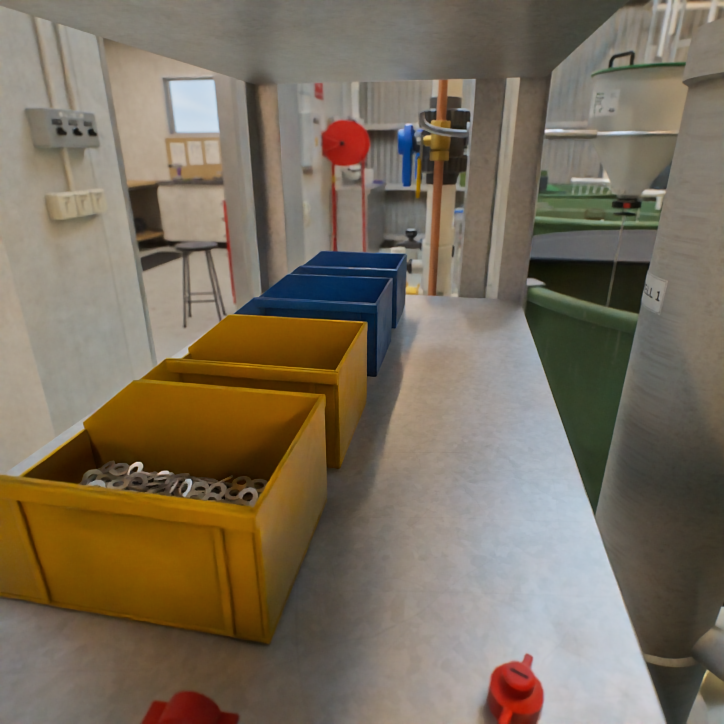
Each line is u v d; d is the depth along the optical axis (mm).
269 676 217
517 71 602
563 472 354
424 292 1030
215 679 216
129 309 2316
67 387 1974
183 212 7077
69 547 231
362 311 476
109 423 332
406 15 351
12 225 1681
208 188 6881
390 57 510
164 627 239
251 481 316
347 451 379
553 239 2173
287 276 588
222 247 7238
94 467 346
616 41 5923
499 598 254
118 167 2174
